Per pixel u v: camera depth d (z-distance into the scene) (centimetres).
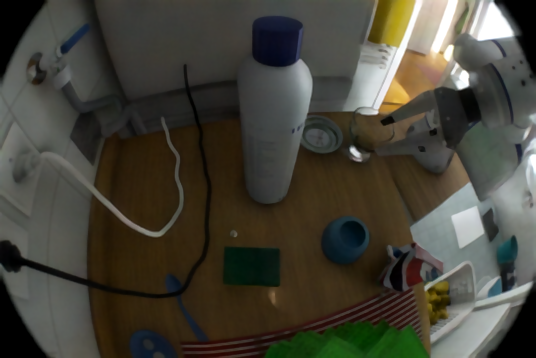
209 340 26.4
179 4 27.6
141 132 47.3
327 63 45.6
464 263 89.1
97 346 18.3
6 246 6.9
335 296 30.8
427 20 205.5
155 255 32.5
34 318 8.1
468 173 41.3
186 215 36.4
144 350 23.3
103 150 36.3
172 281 30.5
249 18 33.7
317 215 37.5
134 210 36.0
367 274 32.5
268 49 18.2
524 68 8.2
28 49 9.2
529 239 75.0
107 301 26.4
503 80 13.0
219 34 35.7
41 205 16.9
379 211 38.1
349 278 32.2
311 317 29.1
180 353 24.6
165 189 38.5
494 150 31.3
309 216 37.3
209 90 47.5
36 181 15.8
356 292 31.0
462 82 40.5
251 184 33.7
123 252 32.0
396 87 208.2
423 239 125.6
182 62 39.2
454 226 129.7
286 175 30.8
